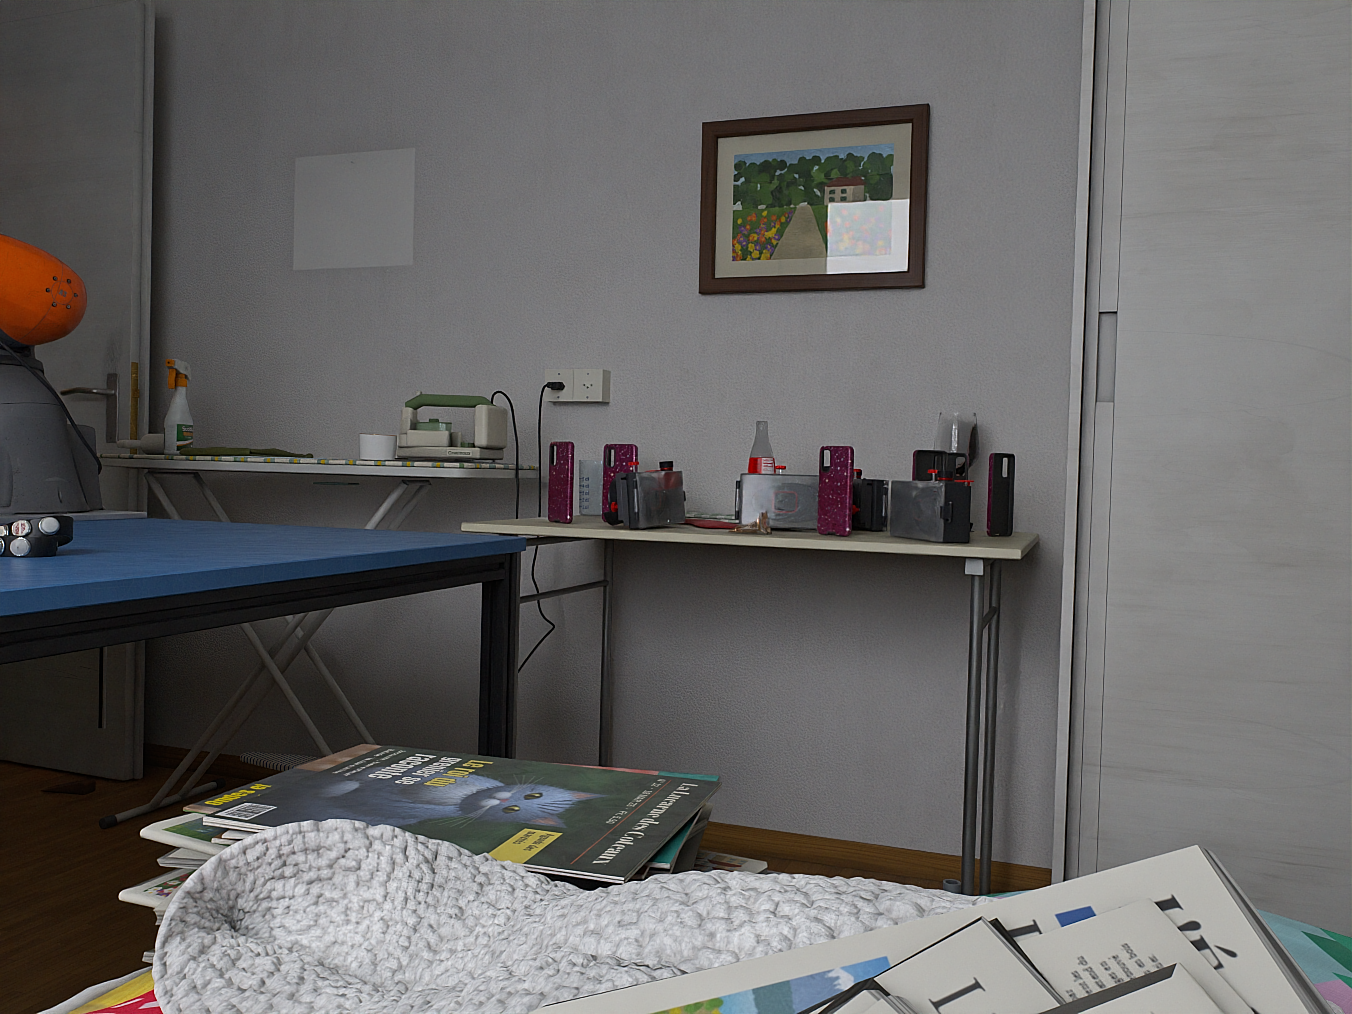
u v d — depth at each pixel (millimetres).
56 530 1196
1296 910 1661
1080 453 1755
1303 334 1647
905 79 2403
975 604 1872
